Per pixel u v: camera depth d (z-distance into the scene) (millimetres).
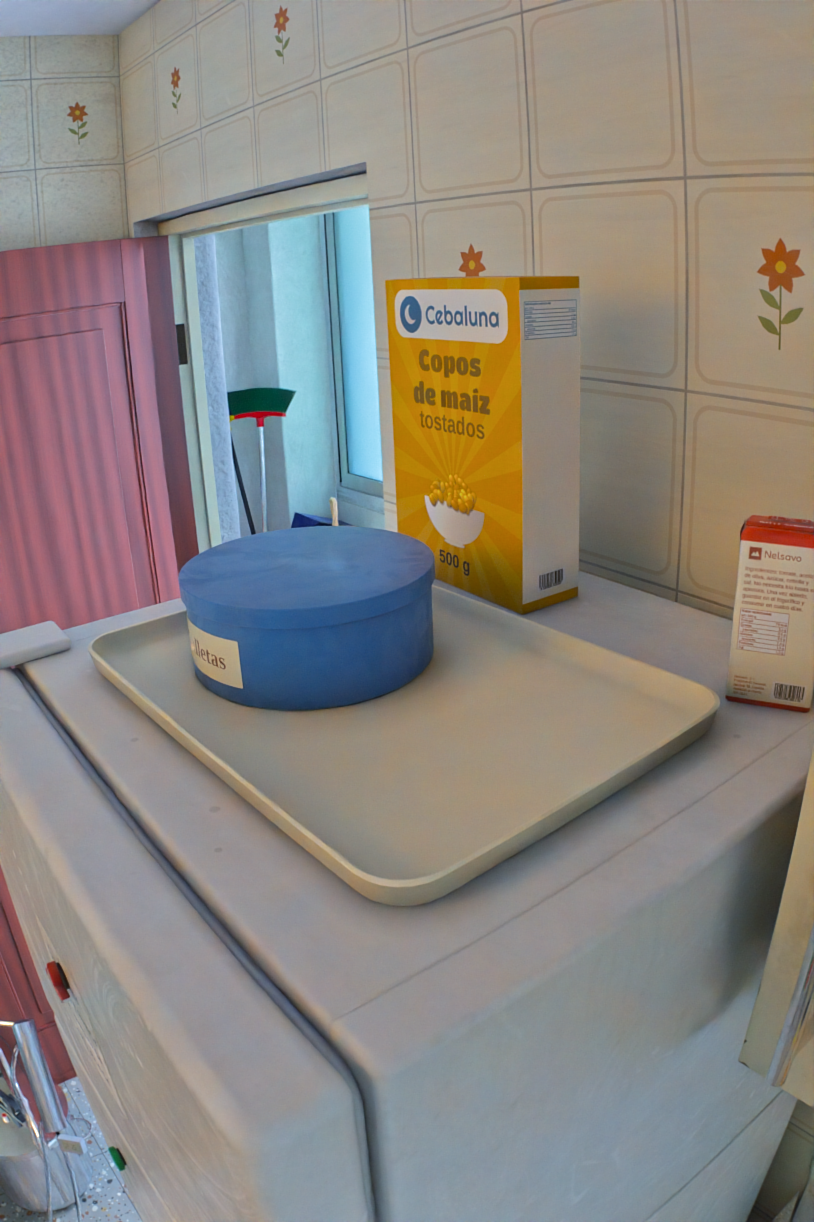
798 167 637
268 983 396
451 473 815
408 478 874
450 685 646
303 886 446
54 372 1674
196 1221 500
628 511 896
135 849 480
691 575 848
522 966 382
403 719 601
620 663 638
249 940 411
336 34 1068
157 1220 788
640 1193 566
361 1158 359
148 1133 522
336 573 652
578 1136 457
